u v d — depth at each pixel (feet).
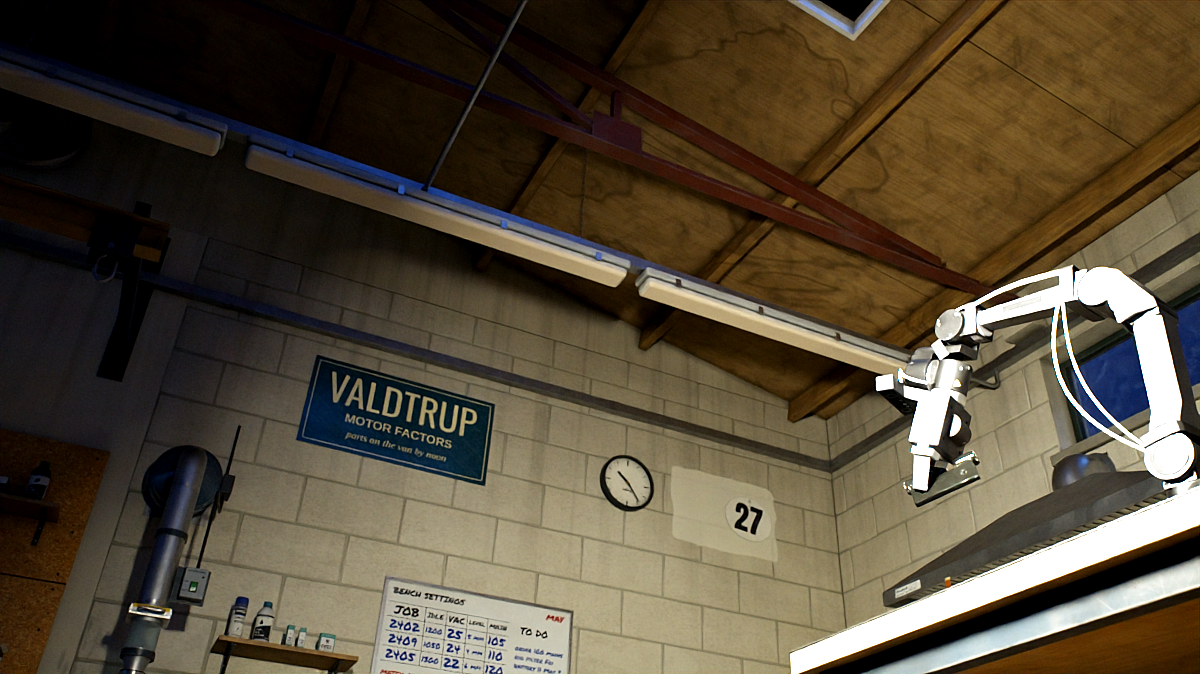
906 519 16.879
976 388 16.207
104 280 10.993
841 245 15.917
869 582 17.305
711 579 16.710
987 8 11.819
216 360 14.584
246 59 15.323
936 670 4.322
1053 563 3.817
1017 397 15.351
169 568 11.503
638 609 15.808
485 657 14.253
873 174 14.661
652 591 16.081
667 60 13.807
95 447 13.228
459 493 15.338
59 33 15.595
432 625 14.122
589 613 15.380
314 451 14.595
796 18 12.903
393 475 14.982
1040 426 14.781
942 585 13.521
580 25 13.640
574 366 17.525
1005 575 4.012
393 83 15.117
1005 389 15.623
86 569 12.490
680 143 14.925
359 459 14.857
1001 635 4.052
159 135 10.979
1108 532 3.635
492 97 12.297
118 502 13.034
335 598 13.729
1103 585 3.688
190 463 12.165
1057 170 13.958
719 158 15.004
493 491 15.623
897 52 13.000
